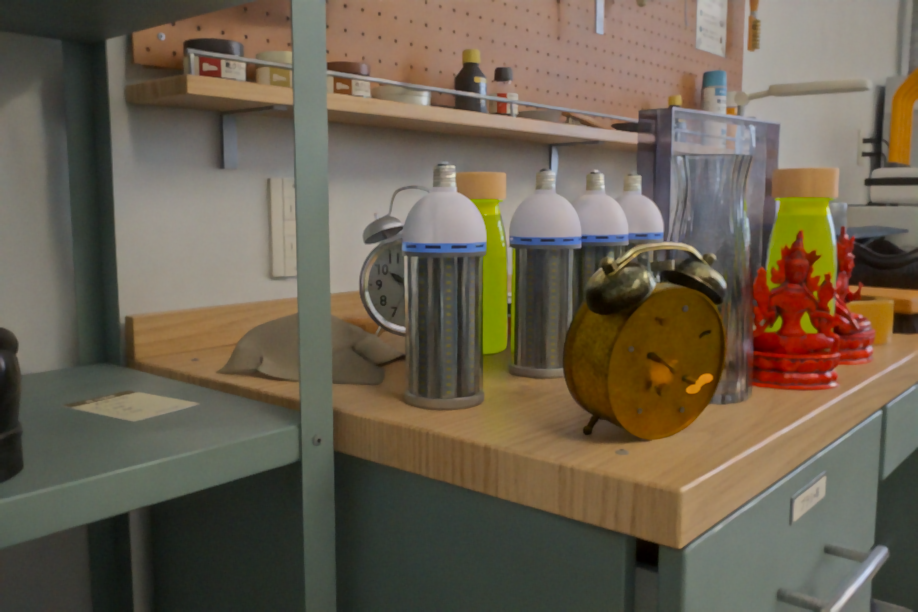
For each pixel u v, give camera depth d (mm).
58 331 848
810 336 747
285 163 1048
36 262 826
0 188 795
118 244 889
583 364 568
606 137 1405
